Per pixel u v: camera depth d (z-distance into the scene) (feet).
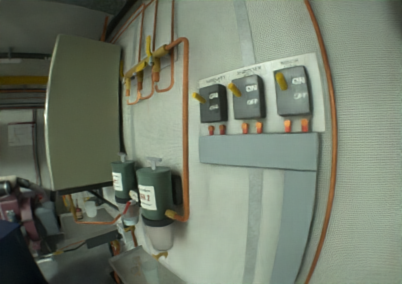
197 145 1.457
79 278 2.768
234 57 1.157
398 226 0.400
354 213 0.652
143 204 1.392
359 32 0.546
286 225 0.839
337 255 0.682
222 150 1.131
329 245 0.736
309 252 0.824
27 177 4.820
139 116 2.127
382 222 0.499
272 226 1.023
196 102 1.437
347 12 0.558
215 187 1.350
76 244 4.339
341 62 0.677
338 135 0.741
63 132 1.766
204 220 1.454
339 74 0.699
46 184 5.608
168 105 1.697
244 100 0.991
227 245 1.289
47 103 1.569
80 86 1.933
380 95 0.536
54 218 3.909
